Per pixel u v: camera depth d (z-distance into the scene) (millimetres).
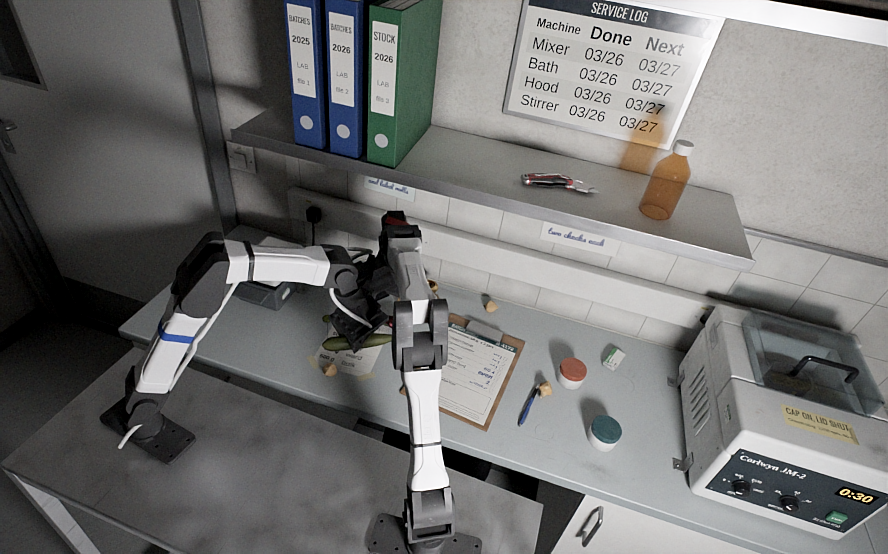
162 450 983
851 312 1203
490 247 1353
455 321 1400
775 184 1091
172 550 886
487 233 1375
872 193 1046
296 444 1035
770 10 699
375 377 1228
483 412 1177
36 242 2117
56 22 1464
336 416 1724
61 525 1090
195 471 969
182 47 1391
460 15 1076
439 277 1521
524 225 1326
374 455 1035
